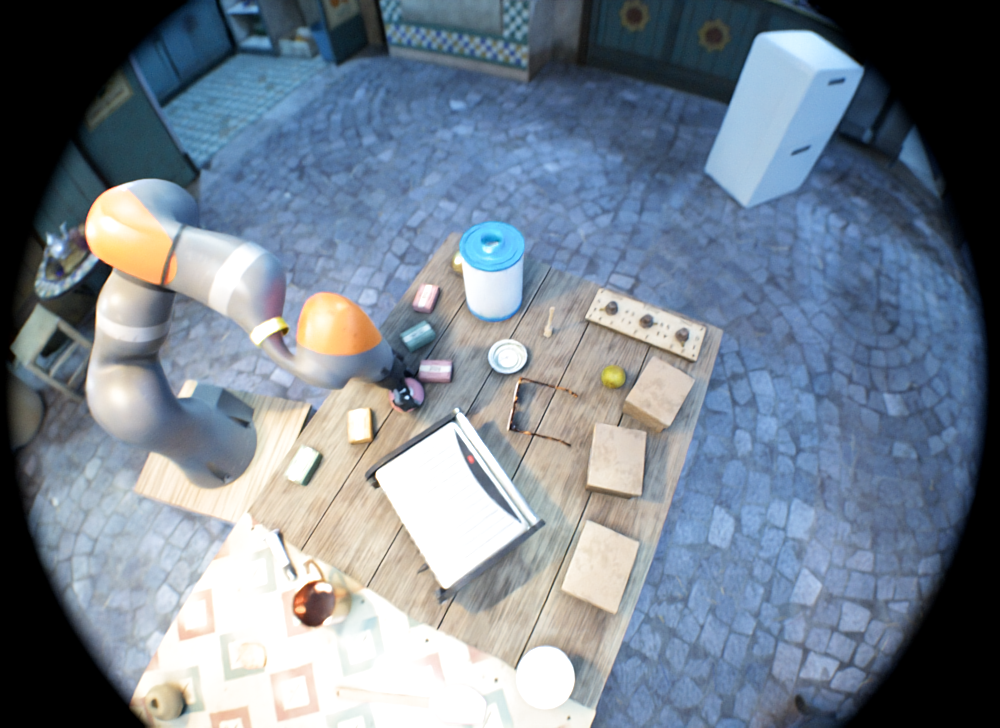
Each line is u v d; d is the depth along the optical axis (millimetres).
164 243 607
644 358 1110
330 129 2897
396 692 759
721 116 2889
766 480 1692
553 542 883
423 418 1018
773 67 1812
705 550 1581
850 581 1489
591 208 2436
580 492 929
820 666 1358
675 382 967
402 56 3349
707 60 2752
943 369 1903
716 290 2144
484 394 1044
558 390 1043
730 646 1419
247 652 783
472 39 2976
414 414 1024
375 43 3517
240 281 662
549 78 3133
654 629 1461
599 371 1065
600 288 1185
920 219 2422
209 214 2534
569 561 865
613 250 2281
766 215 2400
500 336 1120
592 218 2401
